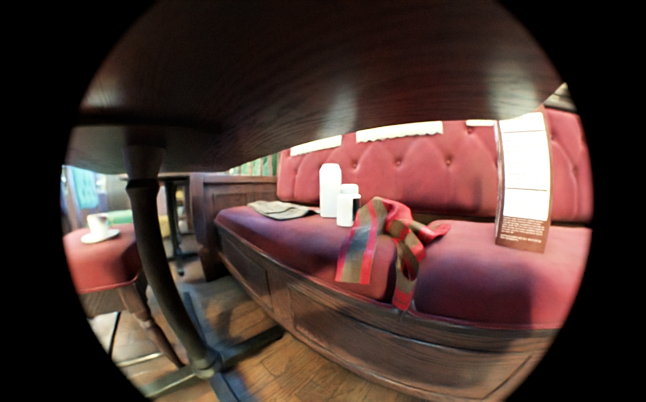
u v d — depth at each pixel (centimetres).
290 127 20.4
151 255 14.6
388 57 7.0
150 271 14.0
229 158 36.9
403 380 15.3
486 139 32.7
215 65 6.4
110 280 8.5
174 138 14.0
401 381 15.5
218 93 9.7
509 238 14.4
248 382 20.4
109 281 8.2
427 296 14.8
